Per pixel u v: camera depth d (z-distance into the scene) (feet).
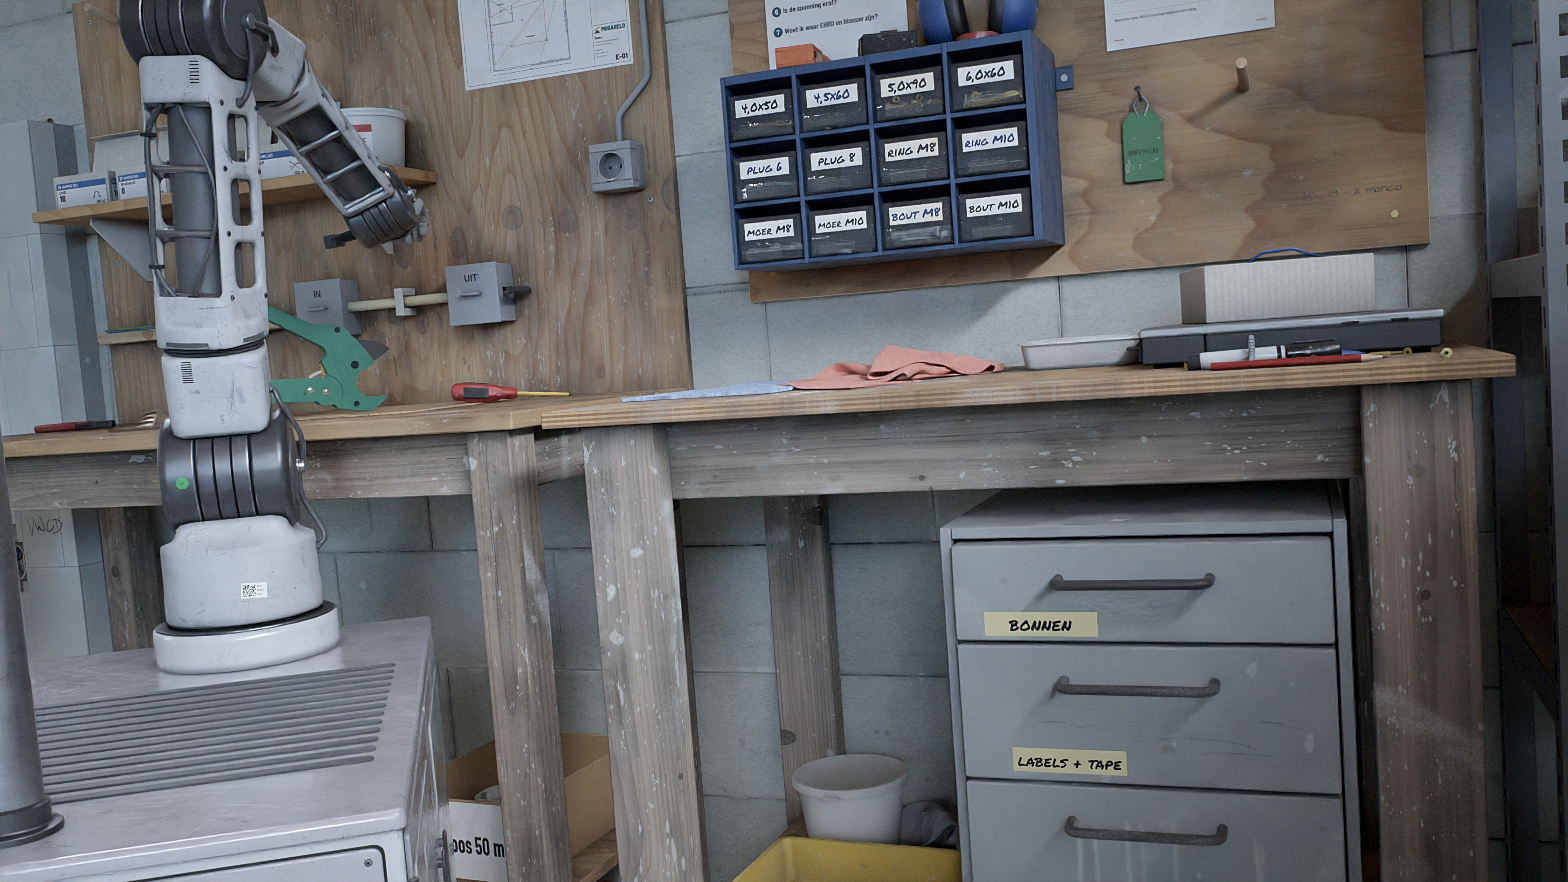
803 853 5.710
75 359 8.055
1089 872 4.339
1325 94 5.604
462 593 7.445
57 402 7.940
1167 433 4.261
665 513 4.834
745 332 6.695
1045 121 5.687
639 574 4.840
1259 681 4.094
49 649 8.160
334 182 5.469
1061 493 5.127
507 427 5.245
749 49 6.482
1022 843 4.409
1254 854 4.149
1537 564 5.545
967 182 5.639
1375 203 5.576
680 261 6.731
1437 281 5.576
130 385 8.080
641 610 4.851
